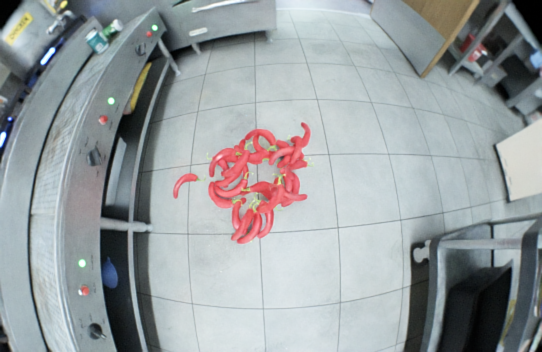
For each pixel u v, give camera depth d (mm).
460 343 215
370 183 647
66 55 284
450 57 817
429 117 689
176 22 605
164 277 632
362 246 600
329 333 536
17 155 191
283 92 770
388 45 837
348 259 595
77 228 288
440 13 325
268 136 663
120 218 540
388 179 643
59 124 313
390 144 674
